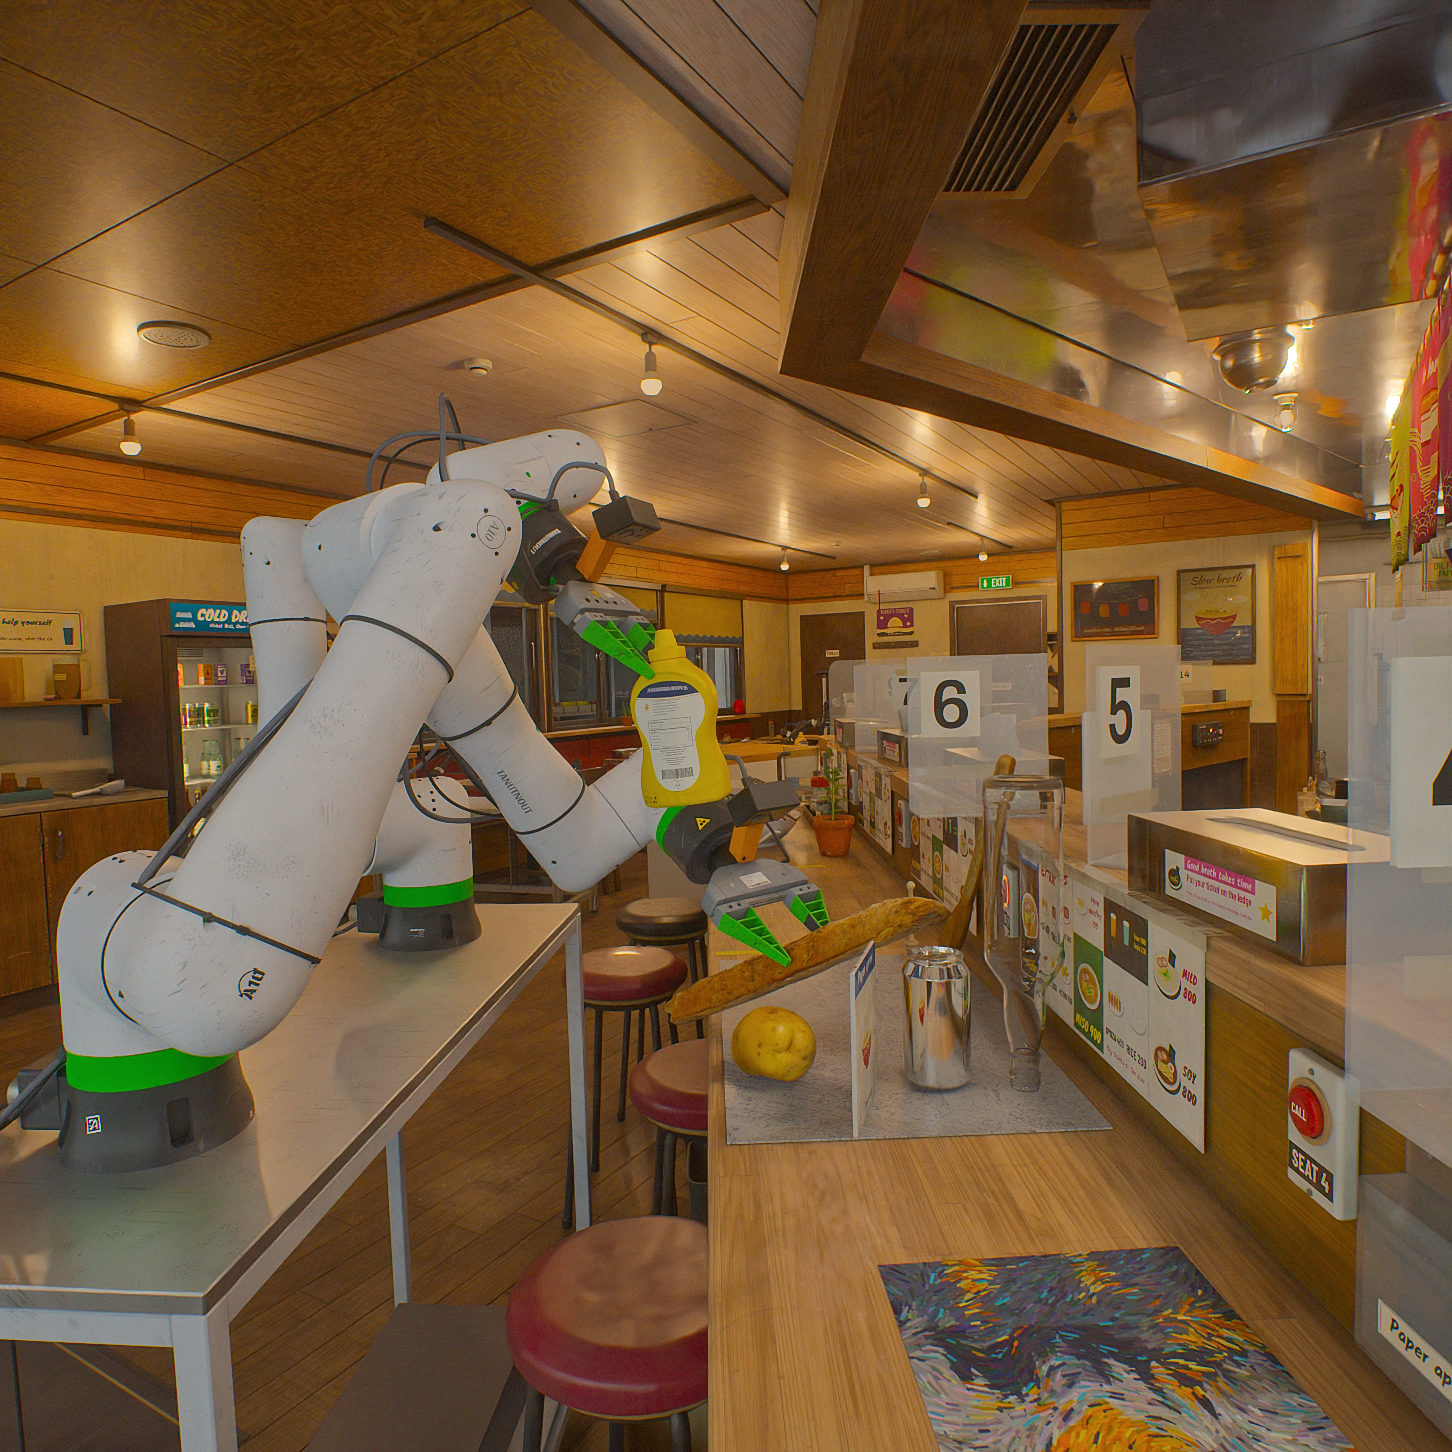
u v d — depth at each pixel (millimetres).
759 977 1033
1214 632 6236
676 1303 1055
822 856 2130
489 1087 3095
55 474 4510
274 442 4574
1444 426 2333
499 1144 2706
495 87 1900
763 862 1128
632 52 1801
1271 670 6087
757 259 2732
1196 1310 589
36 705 4255
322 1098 921
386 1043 1060
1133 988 837
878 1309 602
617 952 2441
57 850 4025
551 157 2165
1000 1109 868
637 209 2419
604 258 2669
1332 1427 492
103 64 1781
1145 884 841
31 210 2309
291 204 2333
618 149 2140
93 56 1756
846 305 2242
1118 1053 871
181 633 4446
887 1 1222
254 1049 1052
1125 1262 640
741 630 10063
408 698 786
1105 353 3631
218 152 2093
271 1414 1703
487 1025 1202
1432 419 2582
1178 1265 634
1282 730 6059
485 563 832
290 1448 1624
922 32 1284
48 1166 797
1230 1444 484
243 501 5330
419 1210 2372
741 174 2241
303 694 833
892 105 1450
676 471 5499
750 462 5324
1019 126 2037
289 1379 1791
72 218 2357
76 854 4089
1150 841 830
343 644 782
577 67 1846
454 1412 1373
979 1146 806
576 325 3199
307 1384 1777
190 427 4268
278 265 2668
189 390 3706
